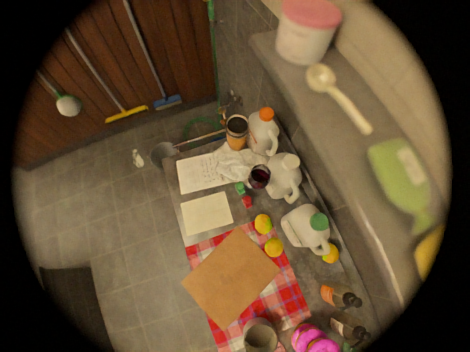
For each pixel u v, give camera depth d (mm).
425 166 281
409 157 242
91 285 1328
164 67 1429
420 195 227
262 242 686
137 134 1850
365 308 562
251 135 715
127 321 1275
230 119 686
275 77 359
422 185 230
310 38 306
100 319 1245
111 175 1698
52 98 1235
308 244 538
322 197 671
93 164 1740
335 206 609
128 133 1857
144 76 1430
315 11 287
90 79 1260
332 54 374
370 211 257
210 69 1607
